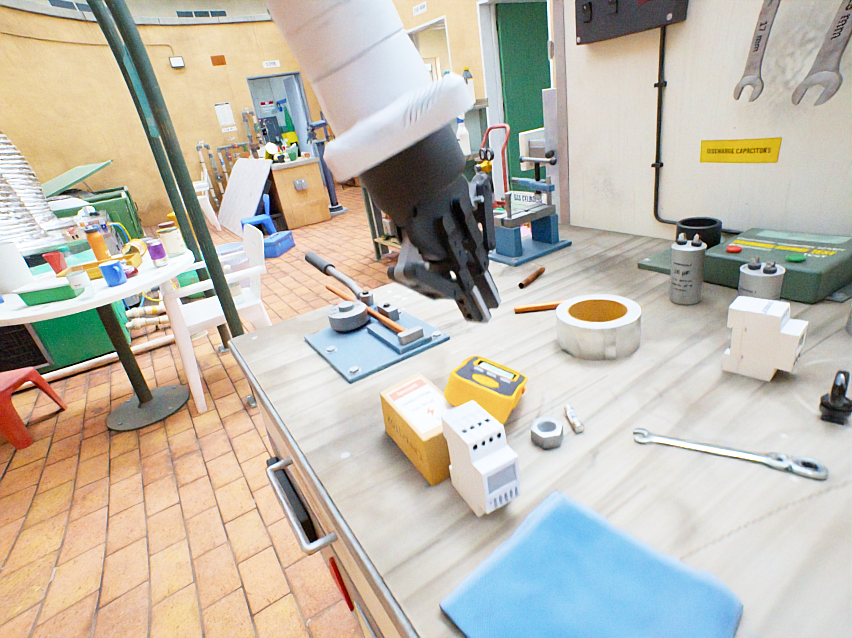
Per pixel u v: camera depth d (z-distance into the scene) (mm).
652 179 1000
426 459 454
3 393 2308
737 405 507
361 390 647
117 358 3104
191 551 1591
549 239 1074
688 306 727
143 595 1469
